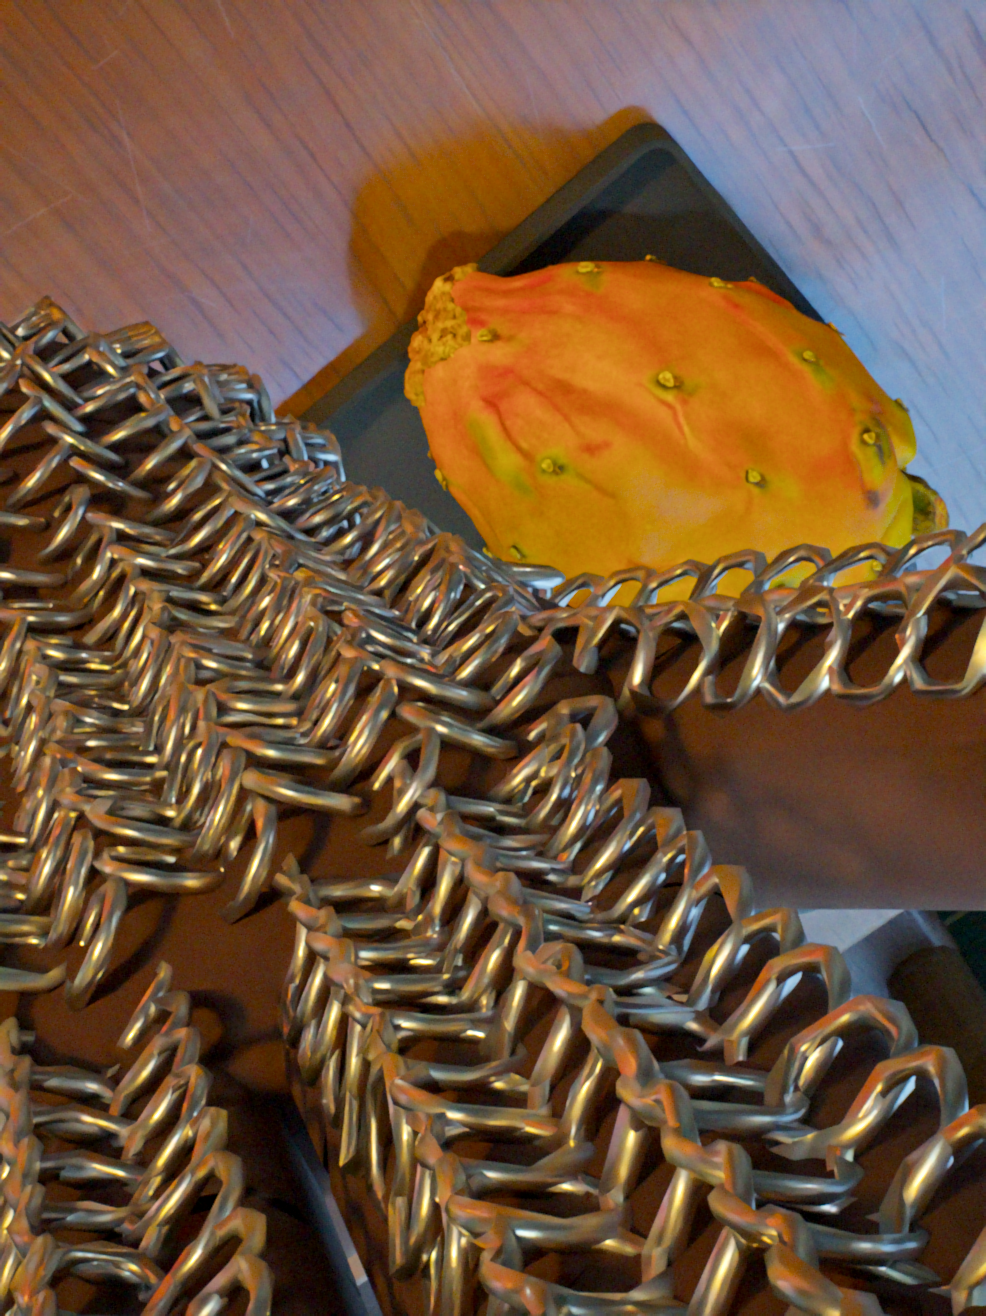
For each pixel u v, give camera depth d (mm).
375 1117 143
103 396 274
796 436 446
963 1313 103
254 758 186
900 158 493
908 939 1026
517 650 202
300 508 277
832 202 494
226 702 199
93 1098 170
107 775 197
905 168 494
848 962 1024
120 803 190
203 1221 149
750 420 442
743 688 181
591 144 473
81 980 174
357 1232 146
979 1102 982
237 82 448
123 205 455
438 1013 155
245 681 206
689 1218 116
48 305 310
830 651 175
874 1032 133
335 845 180
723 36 469
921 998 1017
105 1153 161
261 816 176
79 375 293
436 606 204
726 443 440
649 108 472
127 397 276
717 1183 114
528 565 242
